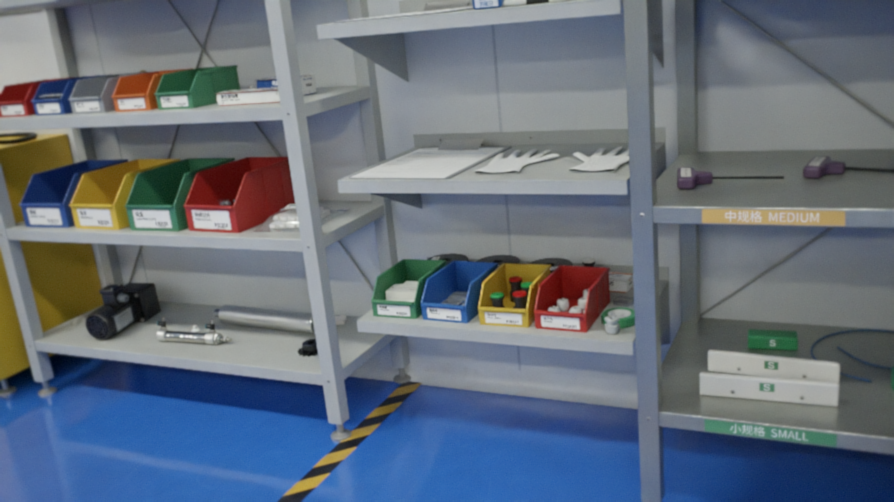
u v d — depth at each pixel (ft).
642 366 4.690
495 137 6.234
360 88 6.313
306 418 6.673
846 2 5.048
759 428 4.524
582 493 5.321
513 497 5.352
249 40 6.887
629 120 4.313
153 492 5.831
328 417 6.255
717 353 5.102
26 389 7.773
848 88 5.181
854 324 5.581
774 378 4.708
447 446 6.042
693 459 5.570
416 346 7.106
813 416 4.531
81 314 8.277
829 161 4.710
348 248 7.095
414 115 6.468
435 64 6.270
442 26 4.946
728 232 5.744
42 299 7.868
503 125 6.190
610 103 5.816
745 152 5.475
